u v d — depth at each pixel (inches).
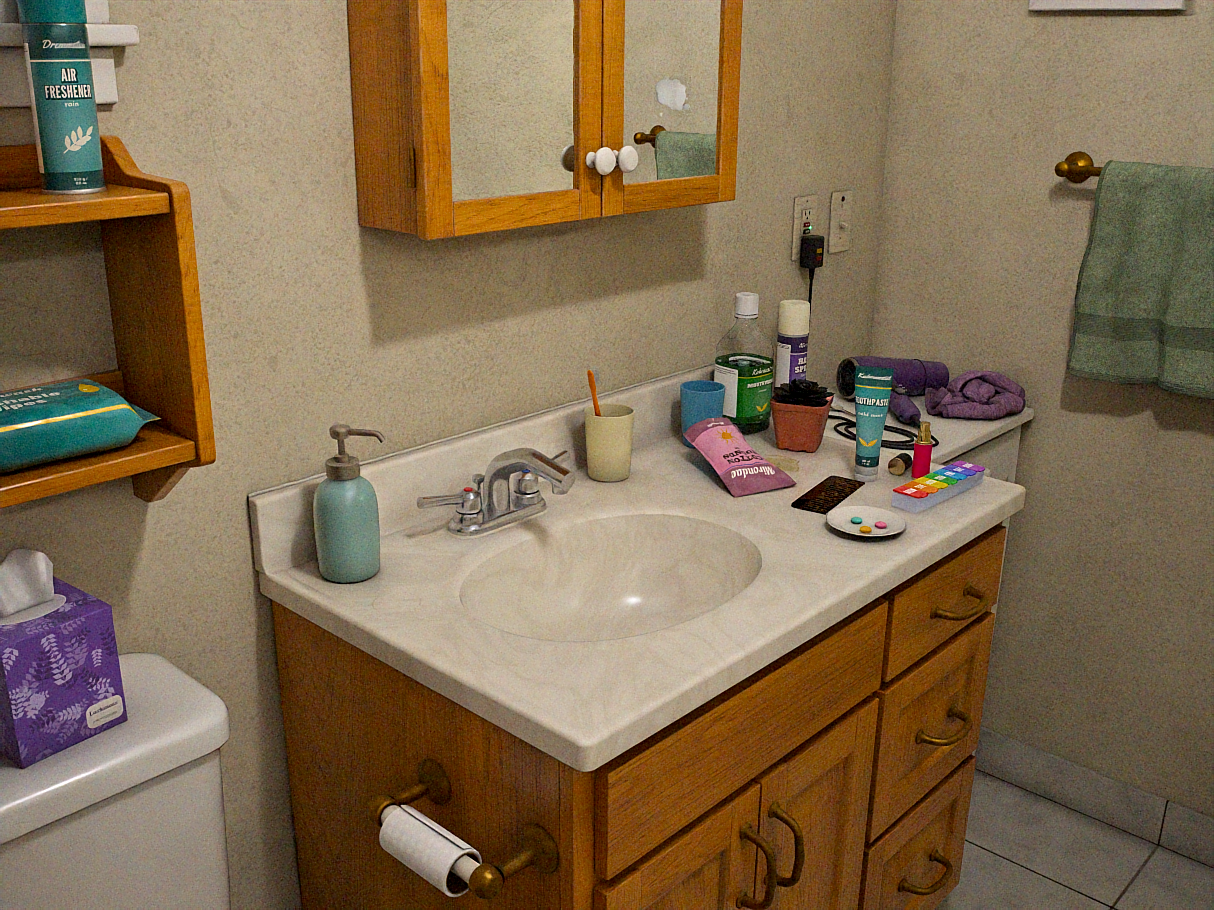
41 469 41.56
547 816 44.61
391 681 50.11
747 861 52.76
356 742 53.48
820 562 56.59
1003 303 85.41
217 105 48.89
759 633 49.48
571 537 61.74
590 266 67.88
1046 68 79.28
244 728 57.12
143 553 51.04
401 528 60.16
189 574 52.97
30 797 40.69
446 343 61.17
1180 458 79.17
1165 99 74.52
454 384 62.22
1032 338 84.50
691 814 48.24
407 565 55.89
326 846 58.10
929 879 71.18
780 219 80.81
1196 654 81.44
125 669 48.98
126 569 50.60
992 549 65.78
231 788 57.33
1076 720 88.99
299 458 56.00
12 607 42.79
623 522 63.05
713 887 51.56
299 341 54.53
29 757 42.03
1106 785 88.12
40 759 42.42
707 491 65.78
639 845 45.88
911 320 90.91
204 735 45.38
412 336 59.41
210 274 50.43
